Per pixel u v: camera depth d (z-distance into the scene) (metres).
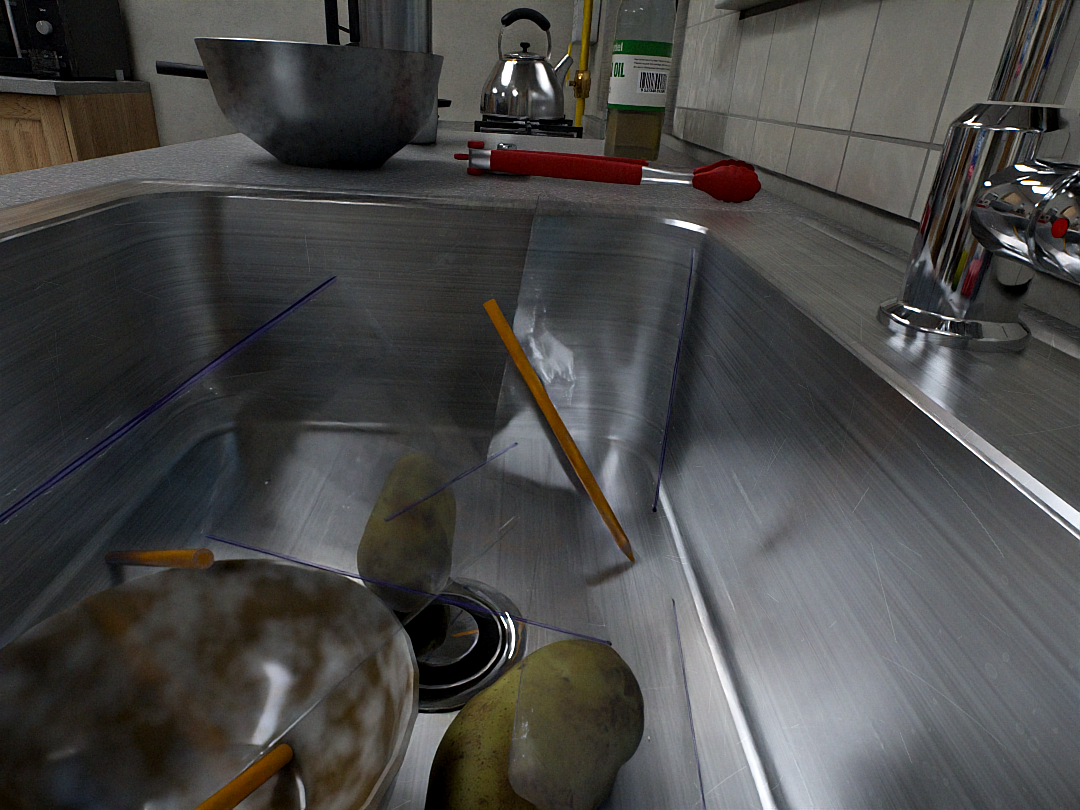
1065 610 0.149
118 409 0.413
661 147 1.107
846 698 0.228
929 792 0.184
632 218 0.478
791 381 0.296
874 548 0.222
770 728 0.280
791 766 0.260
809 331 0.284
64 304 0.366
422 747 0.281
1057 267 0.204
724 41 0.816
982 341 0.246
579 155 0.635
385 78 0.570
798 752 0.256
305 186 0.497
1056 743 0.147
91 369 0.388
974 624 0.175
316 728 0.270
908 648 0.199
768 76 0.665
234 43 0.539
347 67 0.549
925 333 0.254
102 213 0.400
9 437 0.325
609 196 0.569
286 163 0.635
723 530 0.357
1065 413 0.201
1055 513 0.155
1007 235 0.220
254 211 0.471
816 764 0.242
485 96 1.543
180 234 0.462
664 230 0.473
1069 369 0.236
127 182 0.470
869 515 0.227
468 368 0.515
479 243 0.481
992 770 0.164
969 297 0.247
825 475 0.258
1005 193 0.221
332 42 0.875
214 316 0.491
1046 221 0.203
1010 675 0.162
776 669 0.281
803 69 0.583
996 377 0.225
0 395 0.320
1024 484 0.165
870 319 0.278
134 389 0.430
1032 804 0.152
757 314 0.343
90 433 0.386
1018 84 0.227
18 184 0.459
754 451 0.328
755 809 0.265
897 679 0.203
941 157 0.249
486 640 0.337
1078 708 0.143
